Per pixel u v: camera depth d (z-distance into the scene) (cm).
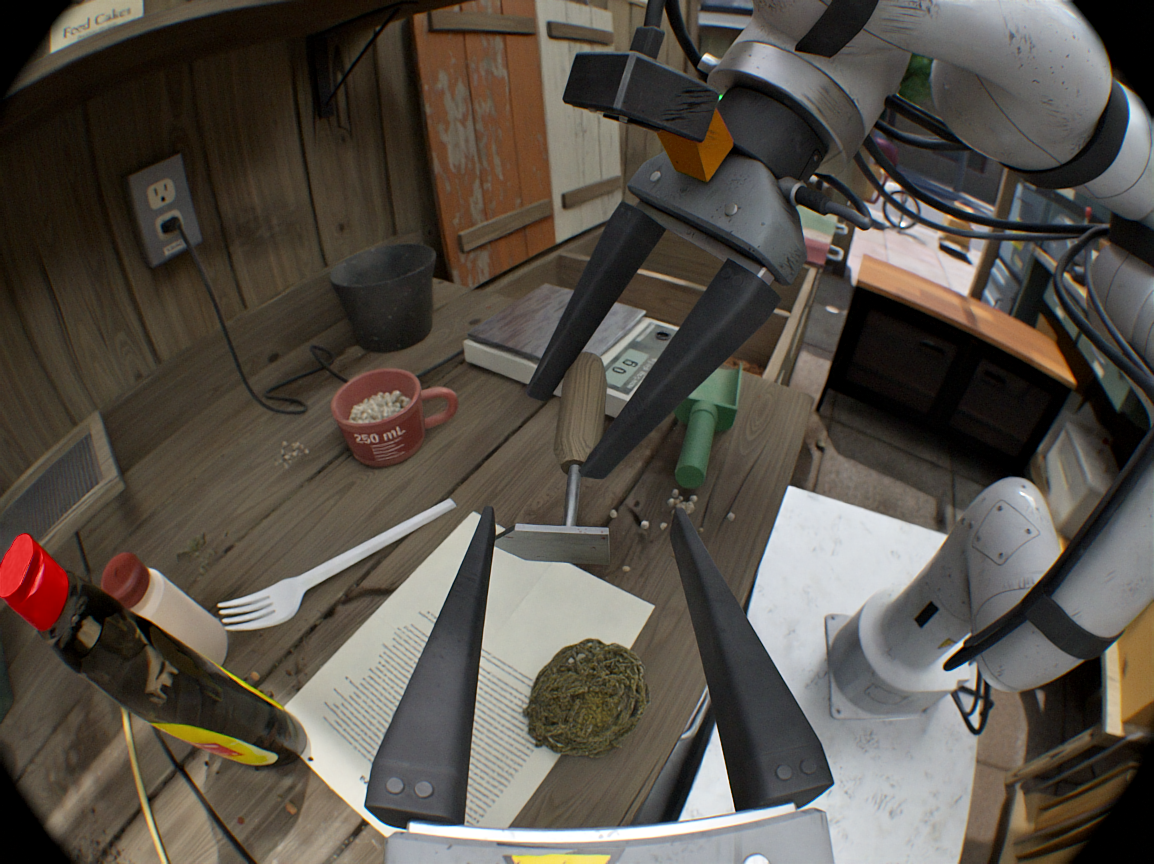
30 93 10.0
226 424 48.2
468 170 71.4
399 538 37.8
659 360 19.8
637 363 50.4
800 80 14.2
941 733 34.1
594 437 23.1
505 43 65.9
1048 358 117.3
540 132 82.6
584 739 23.4
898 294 140.6
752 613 48.5
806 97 14.4
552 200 94.2
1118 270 12.3
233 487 40.9
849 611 47.6
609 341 51.6
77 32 11.9
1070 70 6.1
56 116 19.1
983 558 23.9
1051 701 79.6
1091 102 6.5
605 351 52.3
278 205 52.7
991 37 7.5
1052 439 131.5
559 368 26.3
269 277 56.3
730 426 46.7
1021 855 42.4
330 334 63.1
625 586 34.6
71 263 29.8
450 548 36.8
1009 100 9.9
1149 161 6.4
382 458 42.4
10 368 25.7
